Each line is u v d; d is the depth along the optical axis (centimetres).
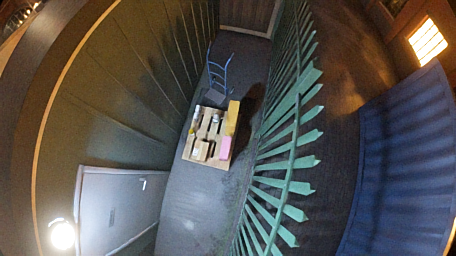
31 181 30.4
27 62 33.0
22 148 26.6
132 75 115.1
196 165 274.0
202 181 266.7
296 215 72.2
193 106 302.8
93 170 86.5
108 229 102.7
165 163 240.0
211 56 335.1
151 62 137.1
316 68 82.6
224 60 332.0
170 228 241.5
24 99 25.9
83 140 75.9
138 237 162.7
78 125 69.8
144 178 175.0
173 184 264.3
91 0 42.2
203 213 251.3
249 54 337.5
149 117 163.5
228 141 222.7
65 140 60.1
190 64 244.5
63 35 37.2
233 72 323.5
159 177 224.6
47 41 34.5
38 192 36.3
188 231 241.2
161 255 223.7
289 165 101.4
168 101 203.1
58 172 54.2
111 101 98.1
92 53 65.5
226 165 260.4
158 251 226.0
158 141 199.9
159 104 179.9
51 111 47.1
